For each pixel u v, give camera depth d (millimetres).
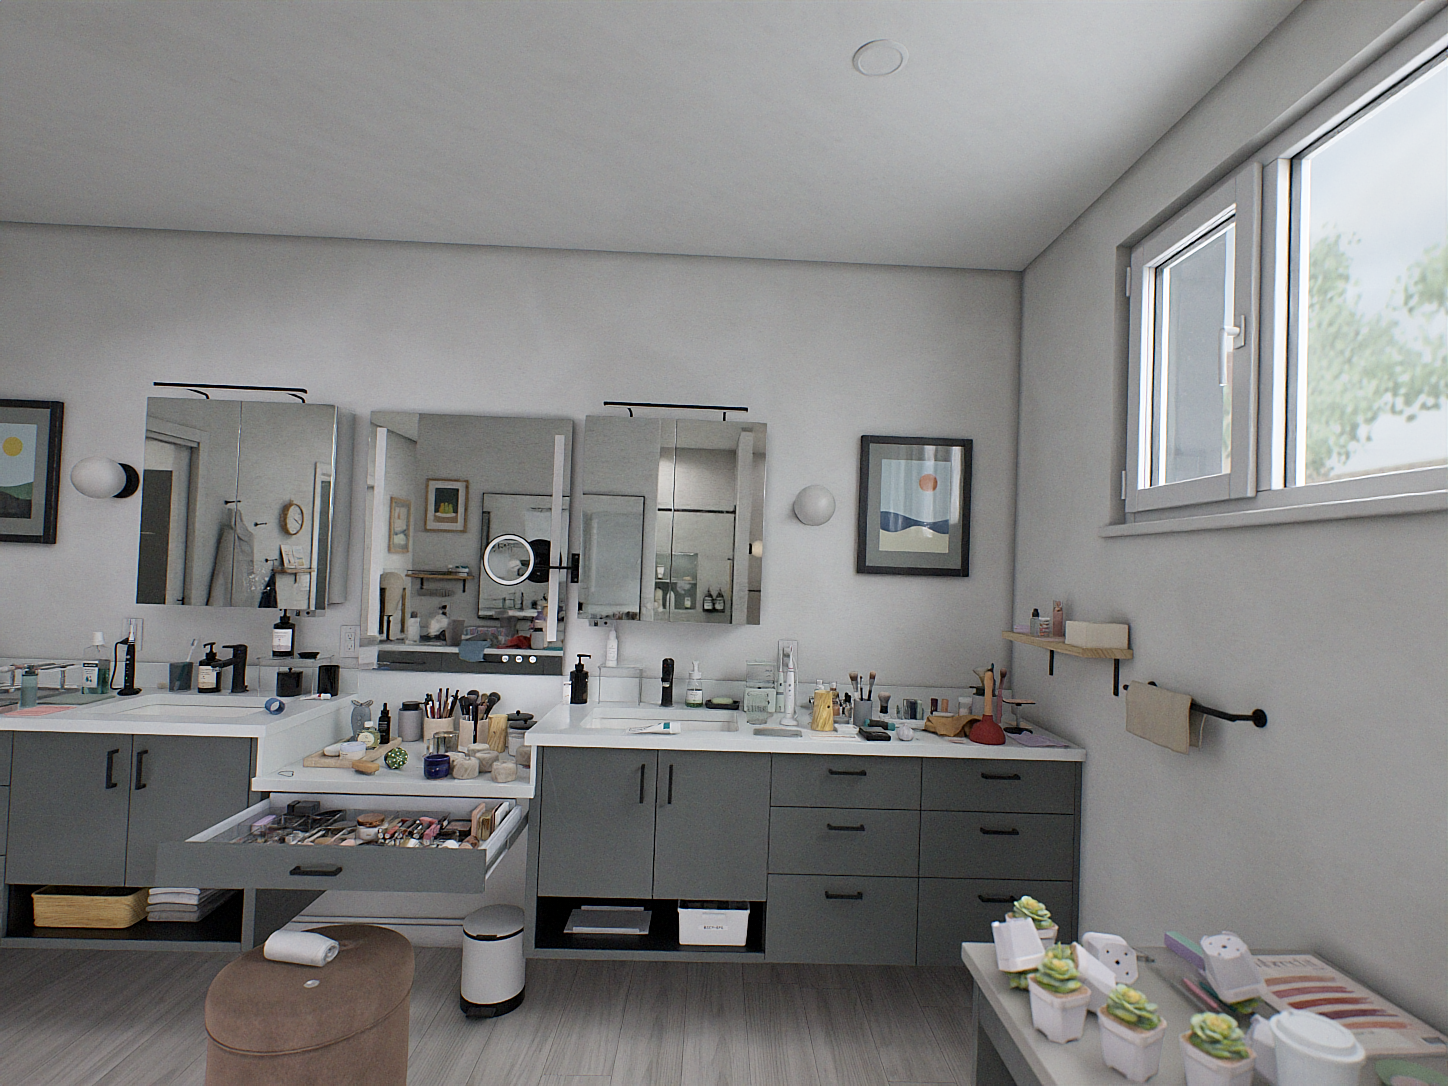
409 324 2781
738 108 1913
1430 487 1238
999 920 2241
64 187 2467
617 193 2374
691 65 1756
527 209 2504
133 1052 2094
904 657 2808
